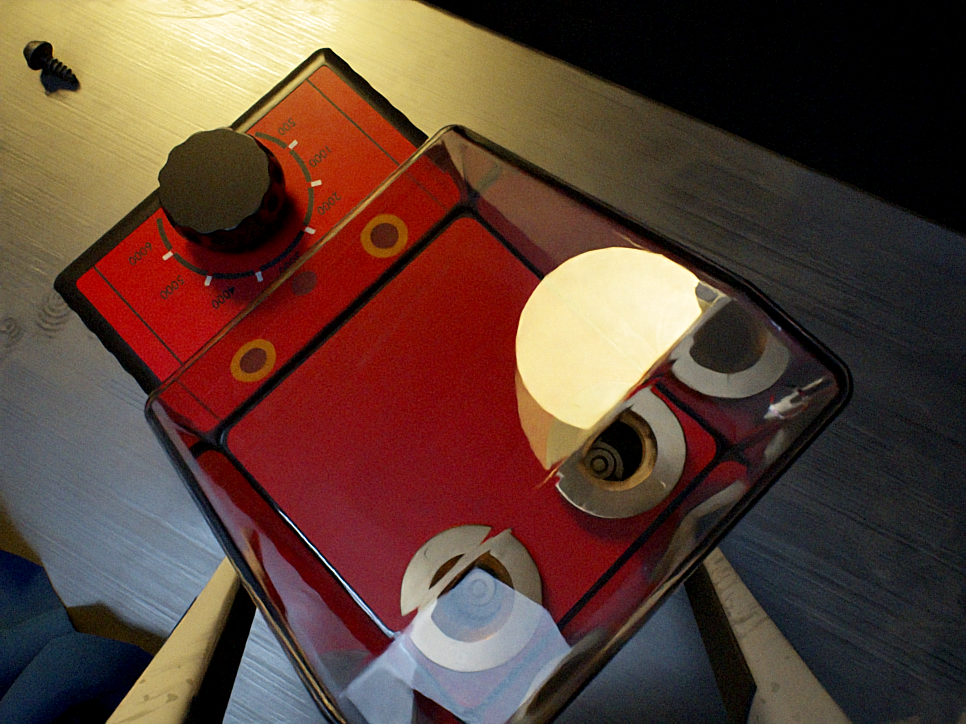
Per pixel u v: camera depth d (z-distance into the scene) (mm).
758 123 1174
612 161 239
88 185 248
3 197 249
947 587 205
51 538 222
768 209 233
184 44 258
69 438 228
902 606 205
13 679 195
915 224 229
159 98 254
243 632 161
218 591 157
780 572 208
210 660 142
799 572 208
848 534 210
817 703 131
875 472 213
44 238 244
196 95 253
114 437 228
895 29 1199
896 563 207
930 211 1126
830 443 216
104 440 228
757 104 1182
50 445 228
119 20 262
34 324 238
